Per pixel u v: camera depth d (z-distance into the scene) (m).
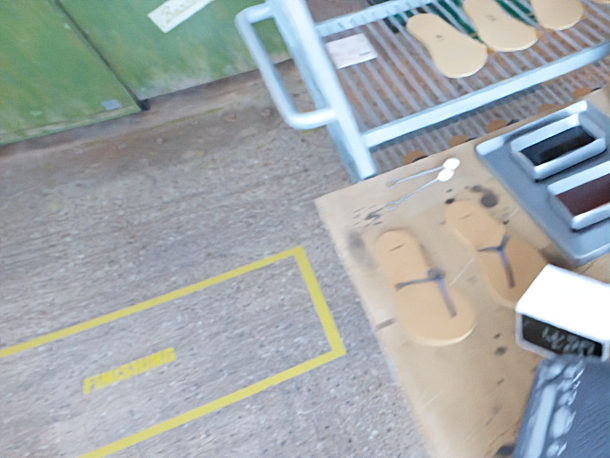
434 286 0.772
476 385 0.677
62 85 2.672
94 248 2.370
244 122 2.856
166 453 1.755
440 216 0.872
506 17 1.102
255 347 1.976
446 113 0.953
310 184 2.512
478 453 0.622
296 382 1.867
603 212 0.808
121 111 2.829
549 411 0.542
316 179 2.530
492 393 0.667
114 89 2.754
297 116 0.866
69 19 2.566
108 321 2.116
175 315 2.105
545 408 0.543
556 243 0.795
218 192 2.533
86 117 2.794
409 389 0.683
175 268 2.259
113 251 2.350
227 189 2.541
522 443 0.527
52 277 2.284
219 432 1.780
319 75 0.826
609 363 0.568
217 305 2.117
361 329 1.977
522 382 0.672
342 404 1.795
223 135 2.801
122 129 2.893
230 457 1.722
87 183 2.643
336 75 3.055
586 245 0.798
